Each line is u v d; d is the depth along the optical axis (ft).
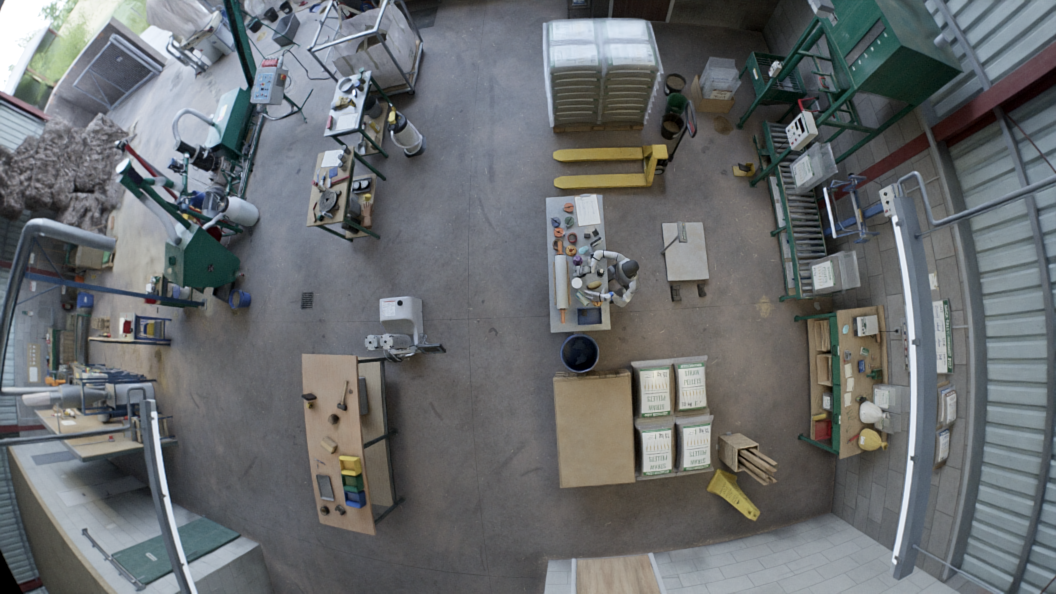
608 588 9.657
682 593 8.860
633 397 12.668
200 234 10.838
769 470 9.131
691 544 11.617
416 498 12.139
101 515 6.516
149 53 15.241
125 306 13.798
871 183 10.037
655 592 9.148
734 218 13.647
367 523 9.410
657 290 13.263
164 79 17.309
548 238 10.815
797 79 12.174
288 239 13.990
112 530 6.216
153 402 3.442
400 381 12.908
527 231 13.722
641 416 11.447
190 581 2.870
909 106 7.046
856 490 10.208
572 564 11.243
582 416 11.204
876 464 9.410
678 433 11.707
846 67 6.941
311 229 14.022
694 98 14.402
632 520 11.887
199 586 6.919
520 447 12.455
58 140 8.773
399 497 12.123
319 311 13.412
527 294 13.343
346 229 12.650
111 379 10.160
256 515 11.816
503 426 12.592
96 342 13.425
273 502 11.976
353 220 12.769
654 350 12.919
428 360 13.023
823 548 9.225
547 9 15.661
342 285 13.566
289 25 15.520
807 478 11.849
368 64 12.362
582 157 13.871
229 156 13.536
